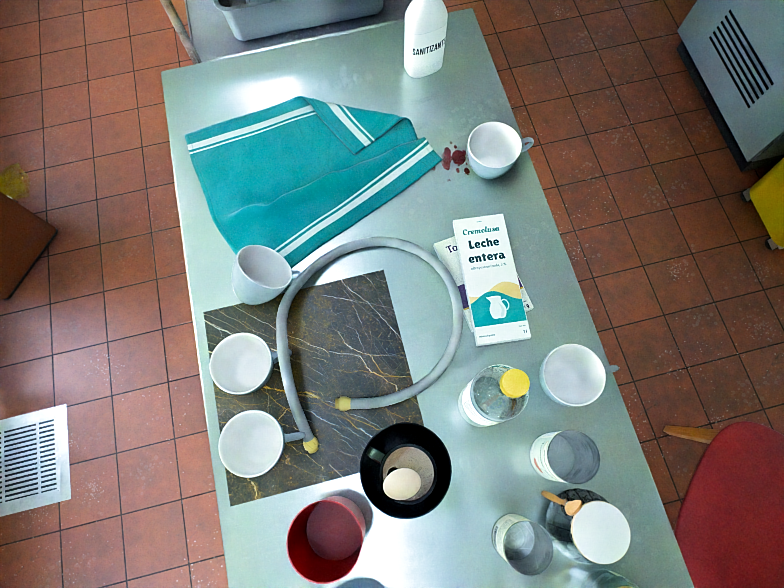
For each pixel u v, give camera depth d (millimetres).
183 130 1016
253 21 1422
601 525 681
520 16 2242
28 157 2045
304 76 1054
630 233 1917
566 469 812
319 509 795
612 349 1782
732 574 1137
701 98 2101
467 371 863
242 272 808
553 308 895
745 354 1772
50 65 2185
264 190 971
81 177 2014
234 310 896
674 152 2023
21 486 1660
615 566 770
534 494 802
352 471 812
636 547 777
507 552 776
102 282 1877
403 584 765
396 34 1085
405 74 1053
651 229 1921
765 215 1821
